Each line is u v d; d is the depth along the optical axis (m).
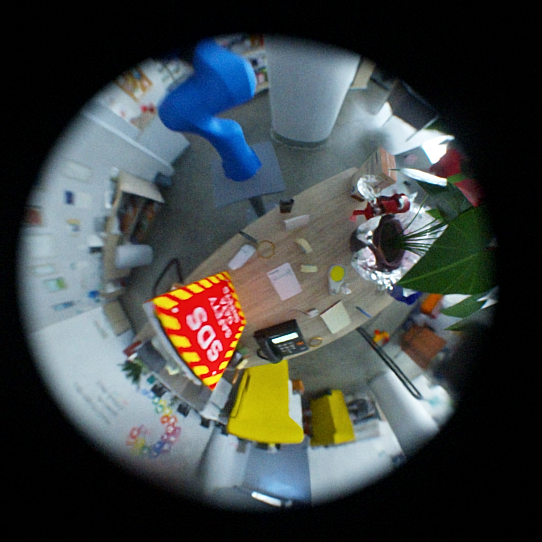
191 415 2.494
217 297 0.315
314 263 0.362
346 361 1.393
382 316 1.116
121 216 1.186
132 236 1.704
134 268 2.074
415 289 0.052
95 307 1.850
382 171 0.115
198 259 1.530
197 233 1.454
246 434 0.339
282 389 0.806
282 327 0.393
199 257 1.520
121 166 0.549
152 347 0.686
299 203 0.331
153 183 1.122
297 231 0.353
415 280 0.051
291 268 0.382
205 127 0.125
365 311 0.347
